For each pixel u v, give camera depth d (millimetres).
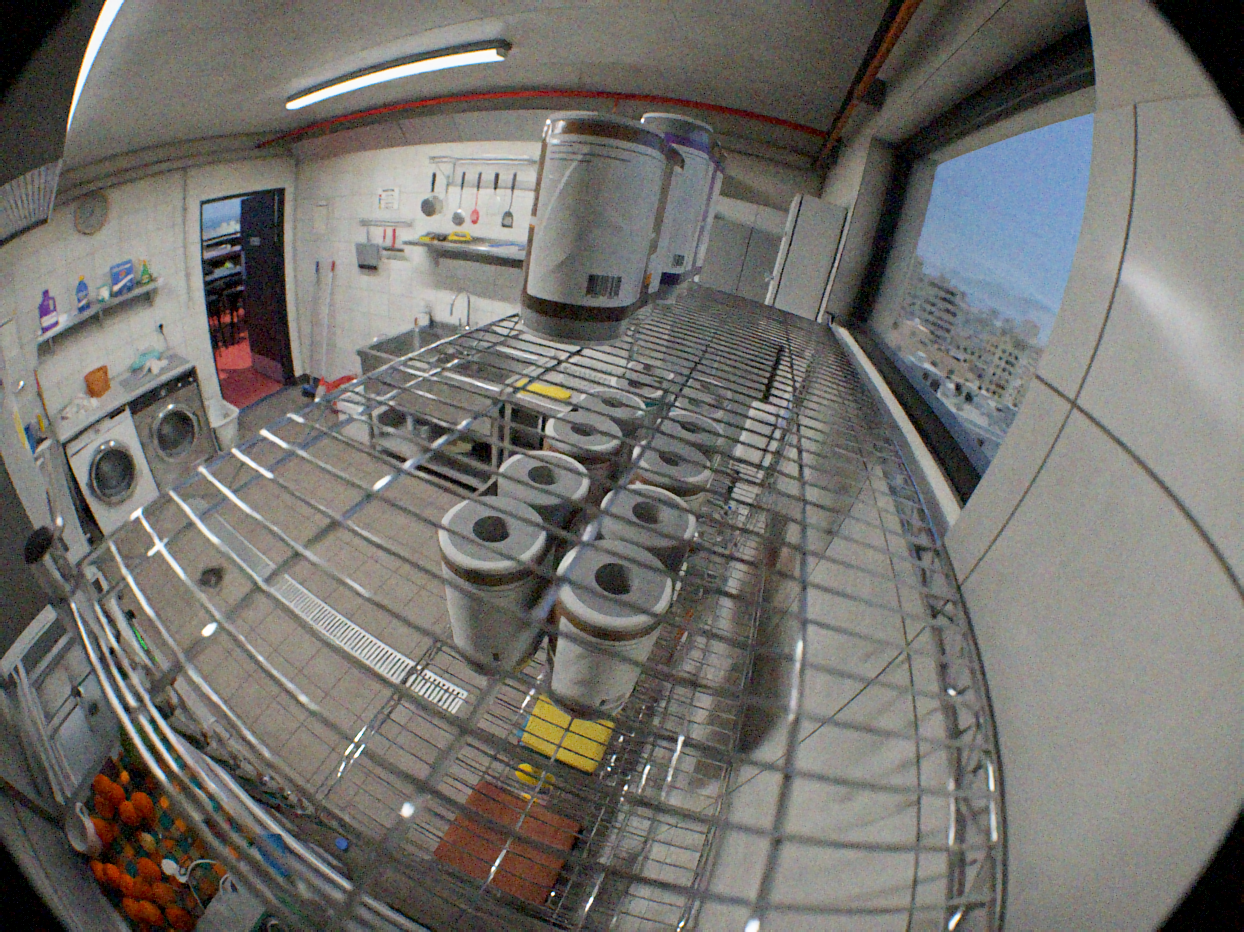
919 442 447
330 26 691
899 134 668
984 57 221
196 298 2257
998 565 183
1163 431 73
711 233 1671
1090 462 123
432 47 1094
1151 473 80
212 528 2065
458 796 1340
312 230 2882
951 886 82
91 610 95
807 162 1696
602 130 294
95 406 1408
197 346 2437
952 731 152
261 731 1261
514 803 640
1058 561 133
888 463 405
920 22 341
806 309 1154
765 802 343
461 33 980
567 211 339
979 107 323
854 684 305
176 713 149
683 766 767
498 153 2186
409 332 2865
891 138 719
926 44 339
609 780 1525
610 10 801
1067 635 110
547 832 603
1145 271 76
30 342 822
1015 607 156
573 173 319
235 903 307
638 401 759
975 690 148
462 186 2103
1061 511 140
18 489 247
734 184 1919
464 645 485
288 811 1028
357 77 1258
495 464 2549
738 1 621
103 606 107
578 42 1095
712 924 260
